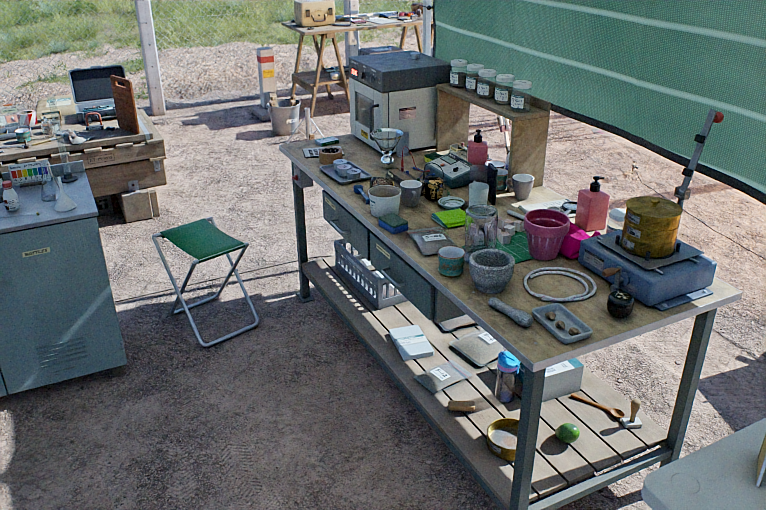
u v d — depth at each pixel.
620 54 2.327
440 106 3.023
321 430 2.668
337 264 3.355
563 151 5.555
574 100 2.588
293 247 4.060
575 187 4.869
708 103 2.071
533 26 2.683
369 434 2.647
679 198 2.020
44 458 2.528
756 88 1.914
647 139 2.318
